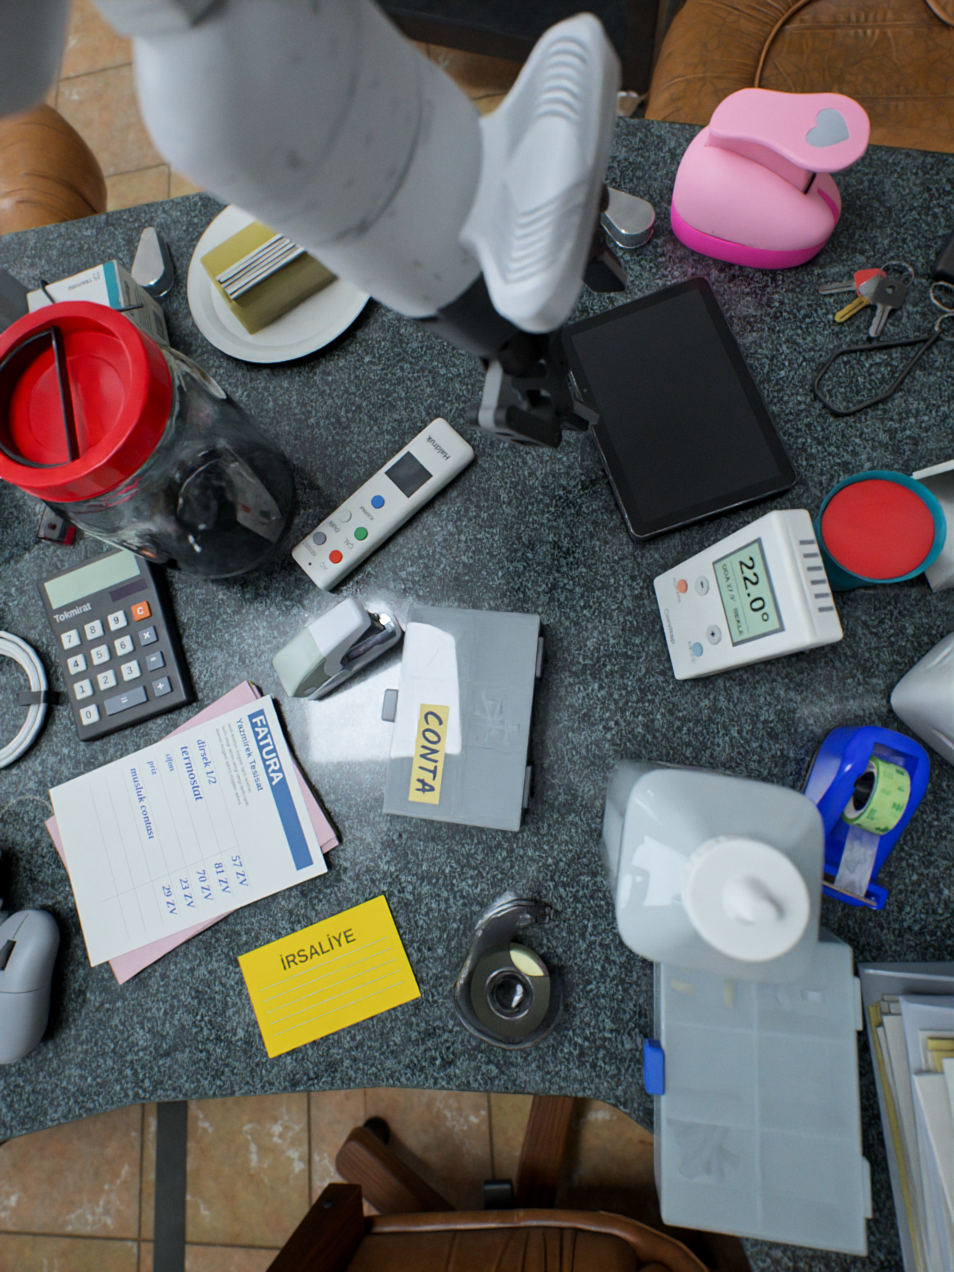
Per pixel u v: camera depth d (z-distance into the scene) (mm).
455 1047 459
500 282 215
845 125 428
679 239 534
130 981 505
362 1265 743
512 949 447
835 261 511
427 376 552
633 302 518
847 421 488
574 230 208
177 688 528
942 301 492
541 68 204
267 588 542
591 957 454
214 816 507
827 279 510
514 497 521
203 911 496
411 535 530
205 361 591
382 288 238
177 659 533
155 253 598
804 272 514
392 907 482
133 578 544
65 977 514
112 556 545
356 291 568
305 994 479
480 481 528
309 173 184
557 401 344
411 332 561
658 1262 723
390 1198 1018
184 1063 487
